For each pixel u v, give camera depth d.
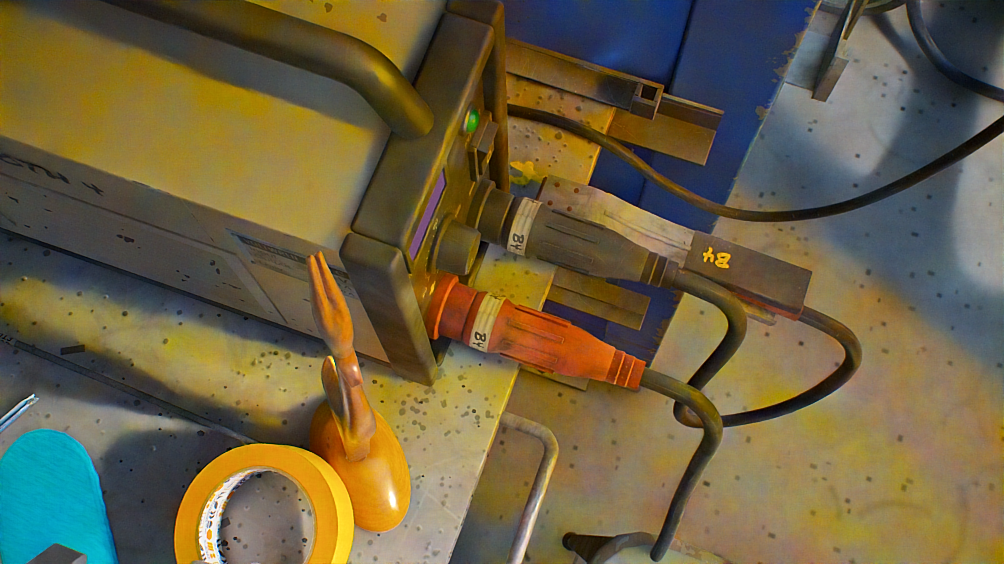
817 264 1.738
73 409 0.756
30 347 0.754
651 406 1.669
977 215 1.759
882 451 1.641
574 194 0.779
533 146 0.814
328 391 0.624
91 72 0.556
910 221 1.758
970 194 1.771
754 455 1.642
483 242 0.762
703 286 0.704
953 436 1.646
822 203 1.772
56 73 0.556
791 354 1.691
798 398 1.019
